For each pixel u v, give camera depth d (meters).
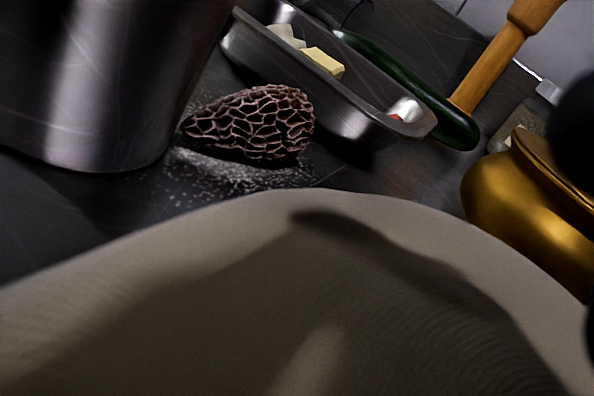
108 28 0.103
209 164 0.174
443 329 0.081
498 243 0.159
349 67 0.309
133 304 0.059
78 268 0.064
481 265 0.120
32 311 0.053
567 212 0.215
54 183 0.122
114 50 0.107
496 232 0.228
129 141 0.132
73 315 0.054
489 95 0.544
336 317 0.071
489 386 0.073
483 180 0.243
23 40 0.102
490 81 0.474
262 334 0.062
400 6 0.541
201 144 0.173
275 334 0.063
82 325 0.053
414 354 0.071
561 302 0.135
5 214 0.107
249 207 0.095
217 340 0.058
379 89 0.307
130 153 0.136
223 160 0.182
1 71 0.108
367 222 0.110
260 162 0.190
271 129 0.180
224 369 0.055
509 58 0.461
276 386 0.055
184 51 0.122
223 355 0.057
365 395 0.060
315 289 0.076
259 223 0.090
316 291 0.075
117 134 0.127
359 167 0.256
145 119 0.130
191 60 0.128
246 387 0.054
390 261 0.095
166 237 0.076
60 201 0.119
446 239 0.125
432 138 0.402
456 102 0.489
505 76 0.530
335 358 0.063
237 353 0.058
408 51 0.558
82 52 0.105
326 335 0.067
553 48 0.527
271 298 0.069
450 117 0.378
